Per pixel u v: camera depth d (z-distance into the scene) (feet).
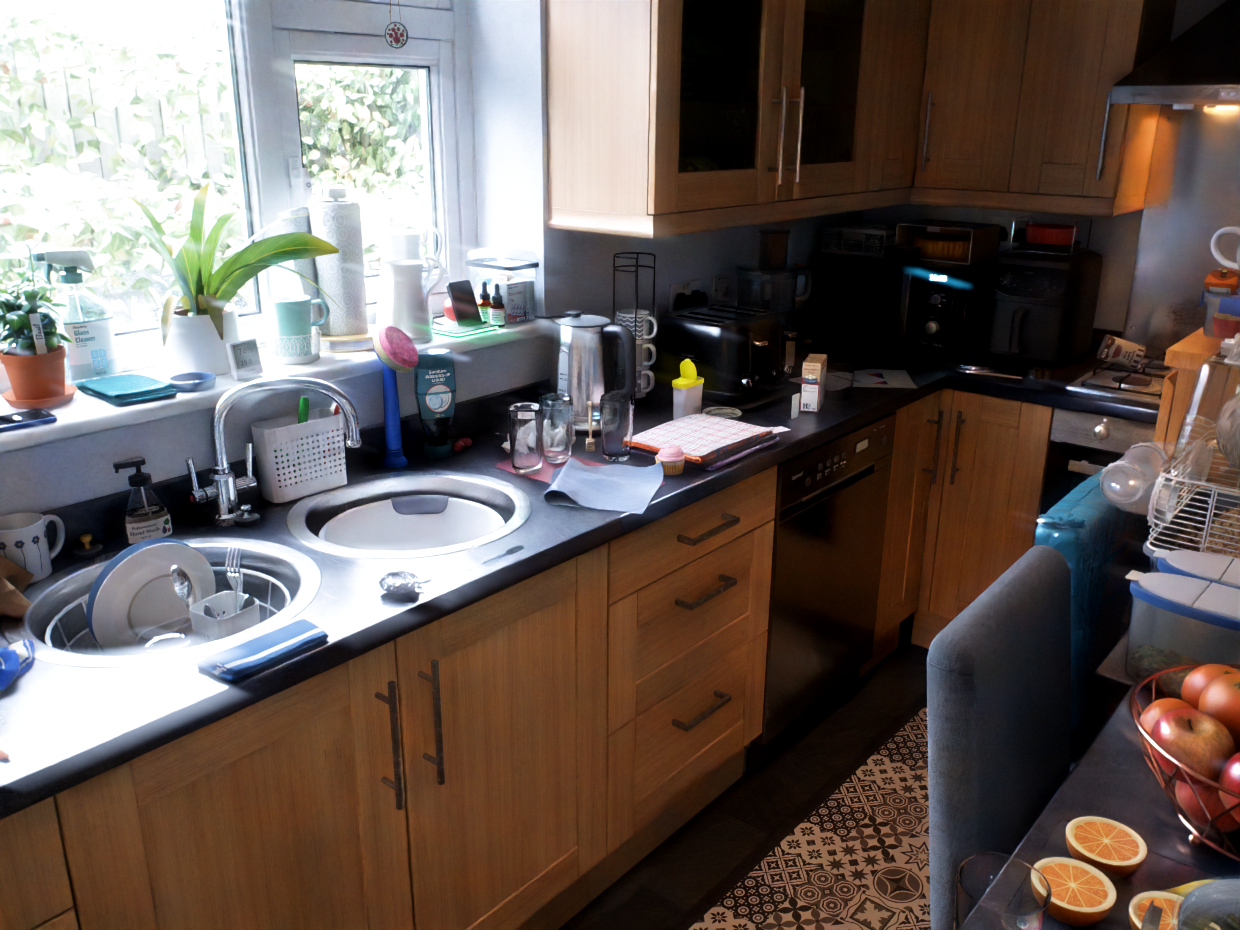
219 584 5.960
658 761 7.472
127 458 6.004
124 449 5.979
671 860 7.885
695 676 7.593
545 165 8.085
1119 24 9.163
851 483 8.918
